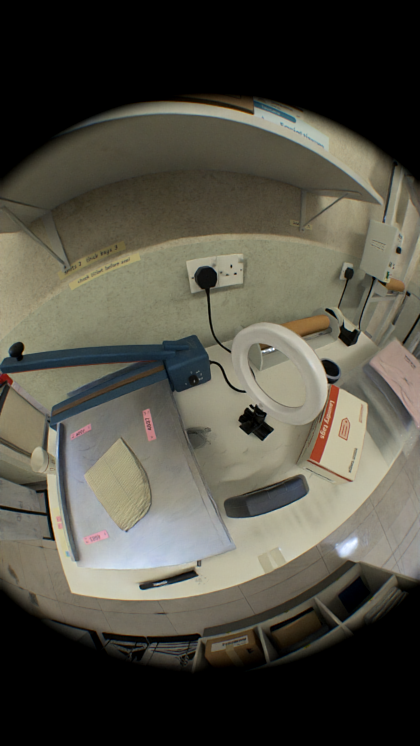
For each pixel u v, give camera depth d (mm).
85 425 325
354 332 454
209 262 331
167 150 69
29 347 291
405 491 581
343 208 240
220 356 514
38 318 261
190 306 444
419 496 464
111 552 160
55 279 226
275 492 159
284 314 595
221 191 209
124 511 206
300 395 406
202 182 182
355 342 491
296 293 529
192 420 395
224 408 407
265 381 443
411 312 899
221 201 232
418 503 430
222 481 305
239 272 374
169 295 396
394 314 1168
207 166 137
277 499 154
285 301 545
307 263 432
